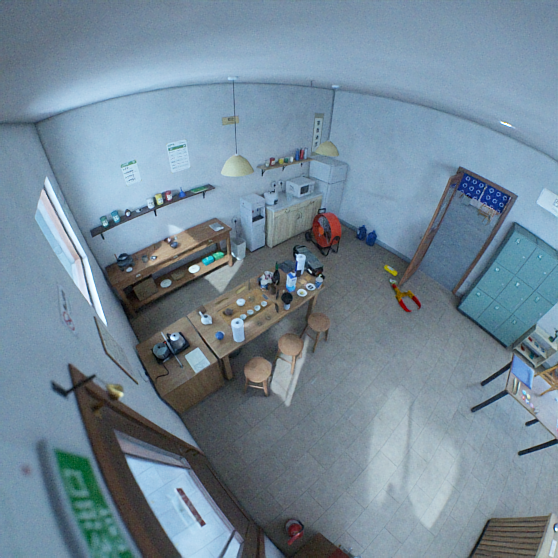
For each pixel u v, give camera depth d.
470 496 1.661
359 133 3.763
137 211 2.849
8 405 0.271
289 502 1.902
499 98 0.383
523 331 2.550
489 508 1.503
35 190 1.017
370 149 3.789
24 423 0.288
